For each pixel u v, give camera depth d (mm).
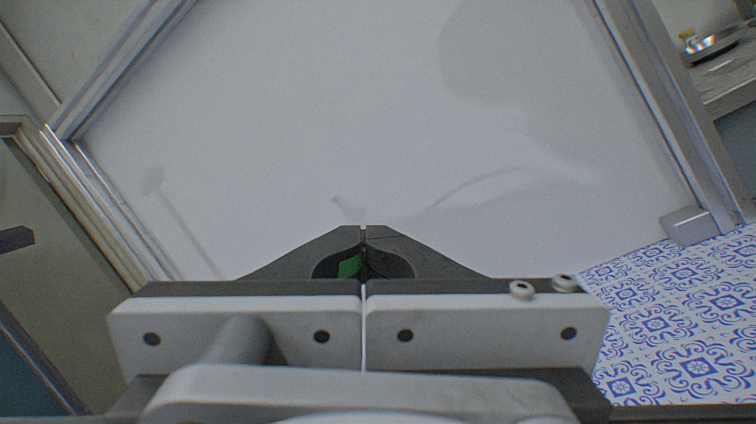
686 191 421
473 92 461
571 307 54
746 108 465
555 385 54
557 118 443
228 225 638
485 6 428
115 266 1475
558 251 492
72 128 628
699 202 416
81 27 1229
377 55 480
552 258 497
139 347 54
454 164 495
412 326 54
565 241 485
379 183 534
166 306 53
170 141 617
